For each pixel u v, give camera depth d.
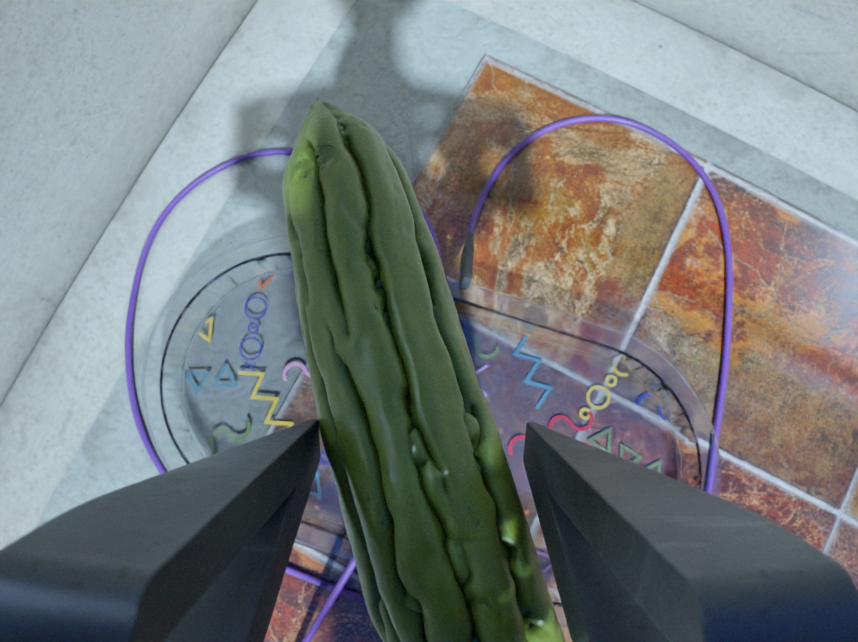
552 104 0.331
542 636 0.124
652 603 0.080
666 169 0.324
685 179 0.323
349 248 0.137
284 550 0.121
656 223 0.319
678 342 0.307
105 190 0.313
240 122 0.336
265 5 0.349
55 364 0.313
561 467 0.117
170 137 0.335
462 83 0.337
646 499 0.095
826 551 0.288
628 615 0.107
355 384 0.131
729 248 0.312
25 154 0.254
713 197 0.318
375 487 0.126
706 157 0.328
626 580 0.088
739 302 0.311
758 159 0.327
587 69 0.338
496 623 0.119
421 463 0.126
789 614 0.068
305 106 0.336
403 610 0.123
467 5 0.347
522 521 0.130
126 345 0.309
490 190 0.323
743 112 0.334
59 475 0.303
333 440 0.134
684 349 0.307
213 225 0.324
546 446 0.127
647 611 0.081
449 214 0.321
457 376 0.136
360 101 0.336
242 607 0.106
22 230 0.272
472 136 0.328
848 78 0.318
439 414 0.127
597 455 0.117
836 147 0.329
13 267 0.277
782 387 0.303
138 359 0.312
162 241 0.324
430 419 0.127
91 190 0.303
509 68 0.335
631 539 0.086
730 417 0.300
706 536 0.082
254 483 0.102
